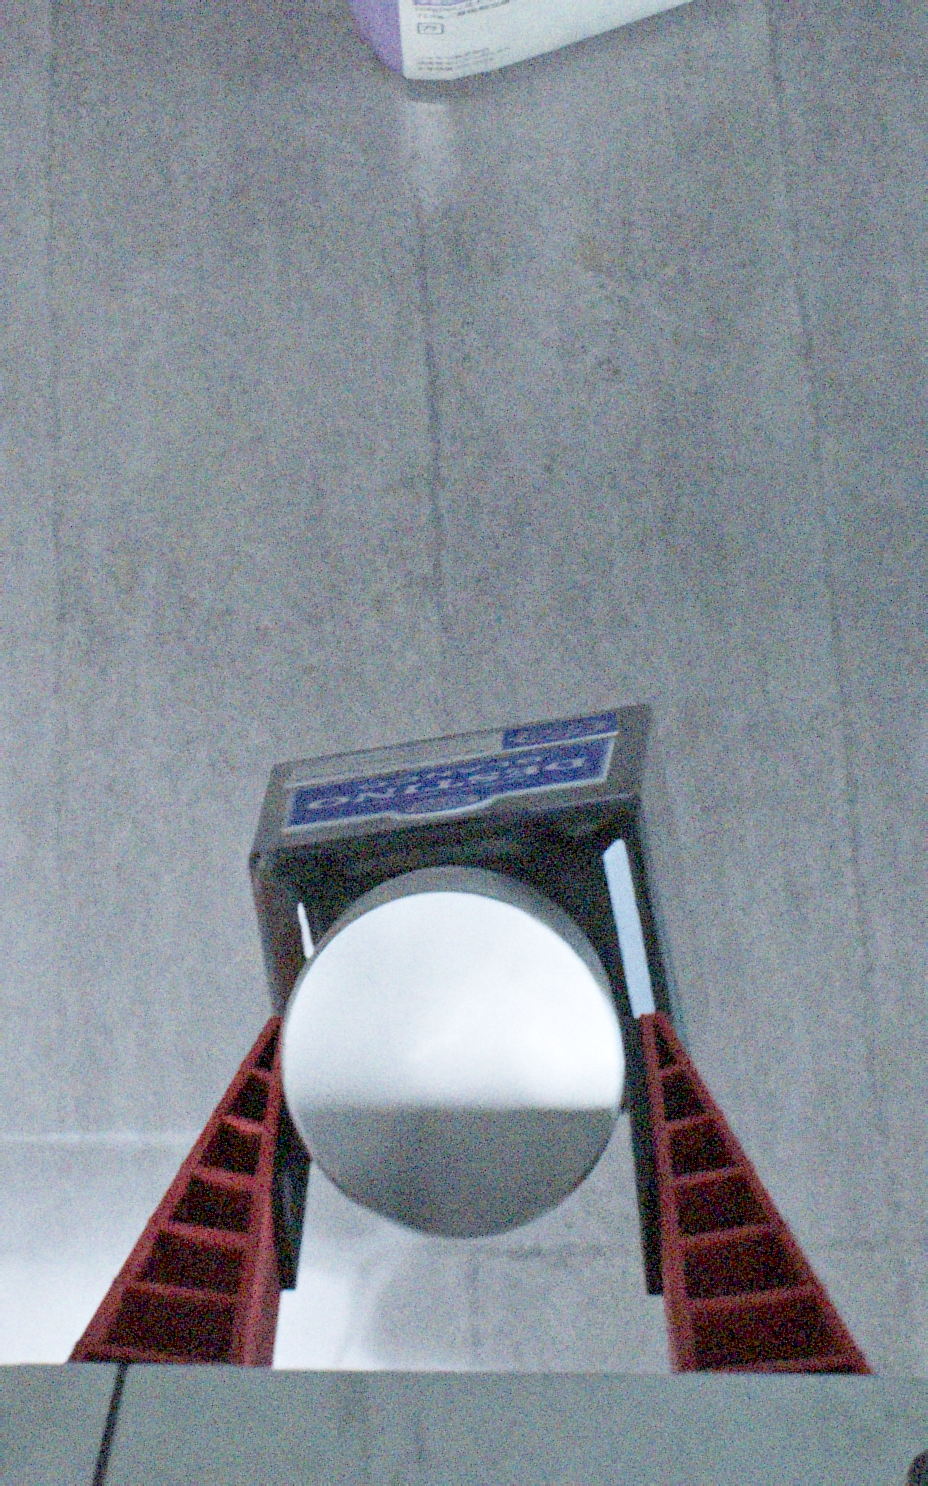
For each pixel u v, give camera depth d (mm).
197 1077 573
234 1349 211
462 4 577
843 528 591
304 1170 250
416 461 610
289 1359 553
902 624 582
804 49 628
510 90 635
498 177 629
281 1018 262
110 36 655
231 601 606
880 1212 545
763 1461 168
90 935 586
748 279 612
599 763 326
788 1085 556
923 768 572
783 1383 175
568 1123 232
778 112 624
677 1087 245
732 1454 169
